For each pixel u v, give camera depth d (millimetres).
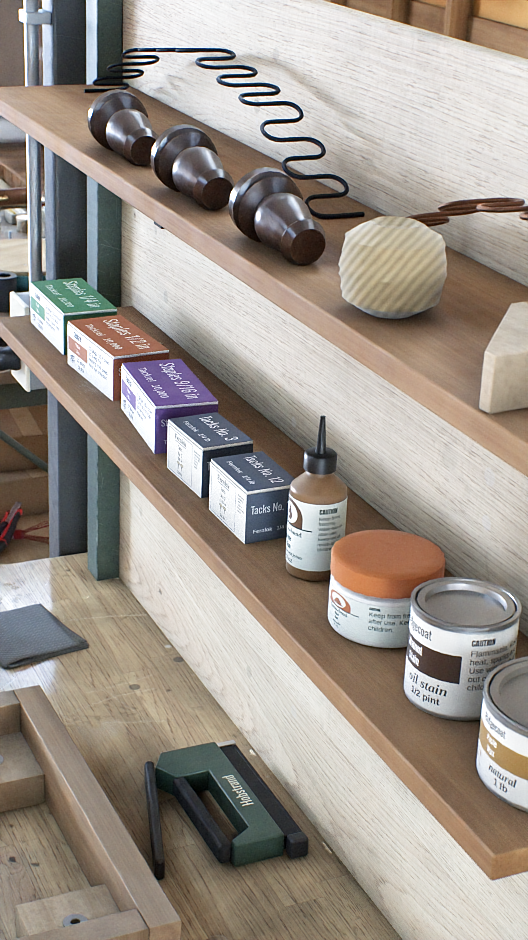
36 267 2030
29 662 1900
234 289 1638
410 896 1444
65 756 1598
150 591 2008
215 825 1581
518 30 5254
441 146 1230
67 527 2172
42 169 8158
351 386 1422
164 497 1412
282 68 1470
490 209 1055
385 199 1322
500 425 886
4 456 3894
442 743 1062
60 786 1578
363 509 1406
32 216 2004
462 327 1048
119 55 1851
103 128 1488
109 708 1817
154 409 1488
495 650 1071
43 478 3897
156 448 1502
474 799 1004
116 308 1758
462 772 1031
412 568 1167
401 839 1446
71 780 1560
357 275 1037
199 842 1594
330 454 1248
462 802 1001
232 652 1774
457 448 1265
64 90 1793
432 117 1237
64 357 1746
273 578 1275
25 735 1686
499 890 1294
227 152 1525
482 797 1007
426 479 1318
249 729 1756
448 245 1239
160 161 1345
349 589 1173
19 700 1693
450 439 1274
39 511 3926
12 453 3898
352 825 1539
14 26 8375
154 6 1743
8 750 1668
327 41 1382
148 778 1650
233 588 1282
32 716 1664
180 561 1892
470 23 5511
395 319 1058
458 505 1275
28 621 1987
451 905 1373
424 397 957
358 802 1520
